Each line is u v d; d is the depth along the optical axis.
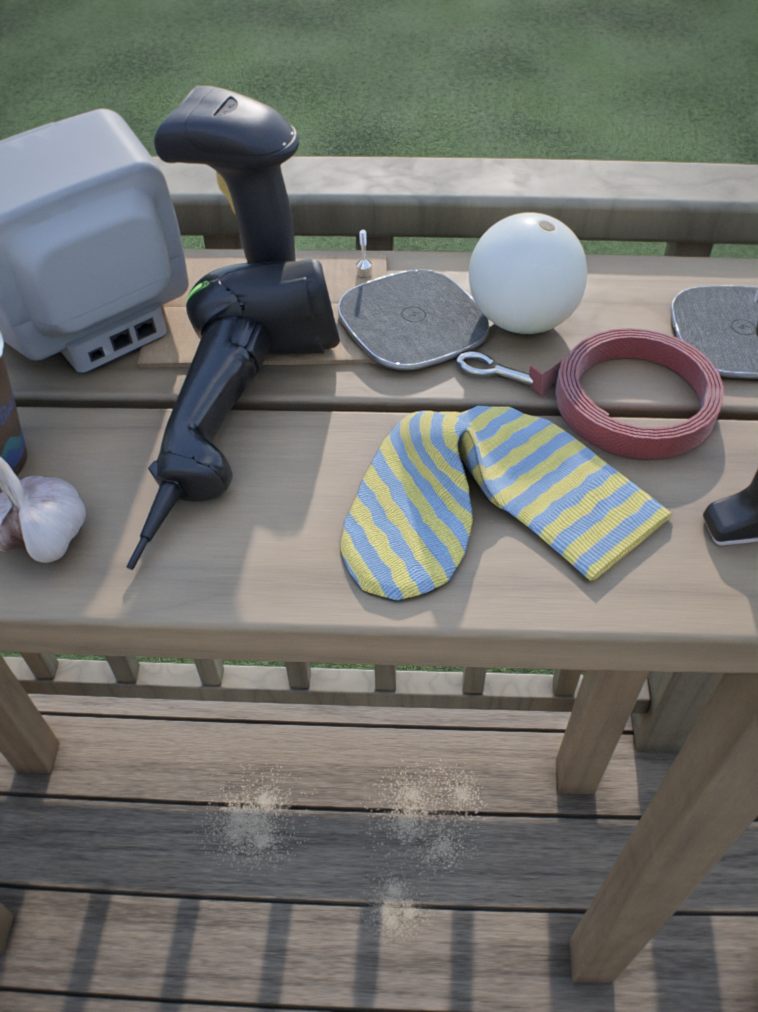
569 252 0.609
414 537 0.539
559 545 0.536
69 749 1.497
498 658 0.525
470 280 0.639
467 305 0.676
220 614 0.516
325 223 0.749
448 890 1.347
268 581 0.530
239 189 0.585
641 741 1.453
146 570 0.536
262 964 1.284
